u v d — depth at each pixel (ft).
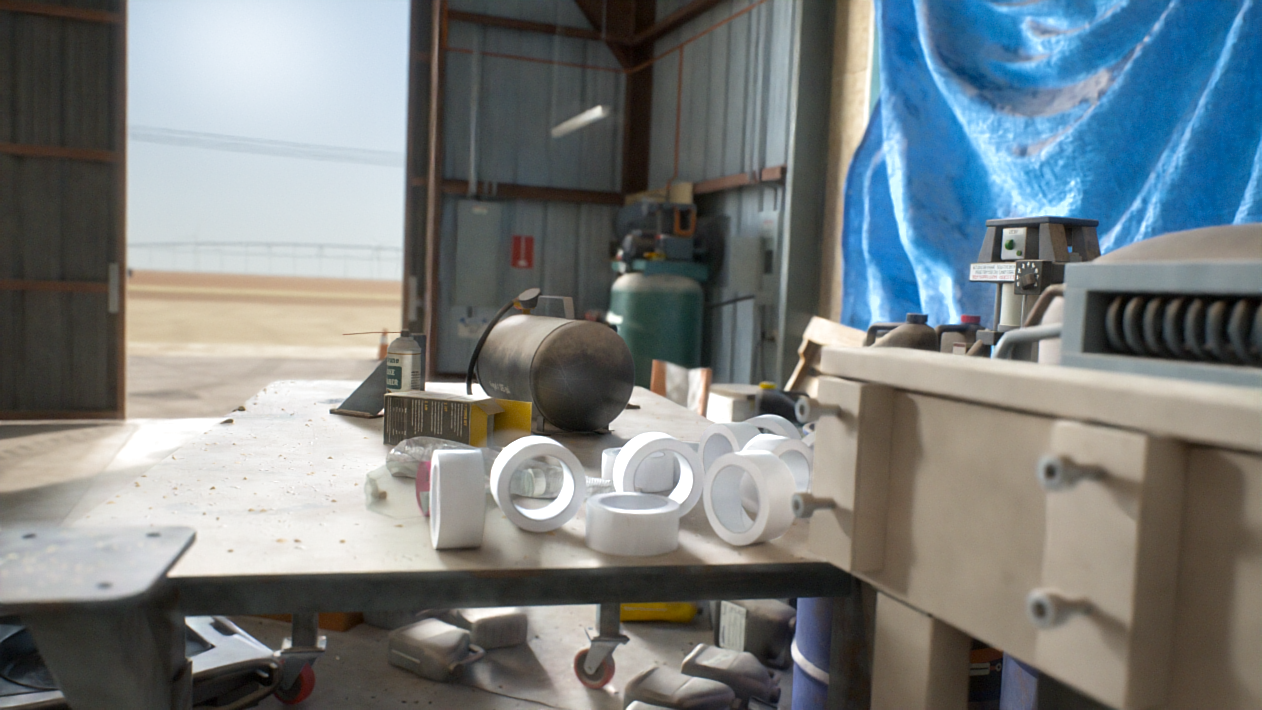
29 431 22.012
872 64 16.741
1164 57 10.526
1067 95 12.022
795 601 11.427
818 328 16.339
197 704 7.782
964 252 13.580
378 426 6.217
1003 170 12.631
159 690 3.154
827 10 18.491
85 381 23.461
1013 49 13.127
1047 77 12.399
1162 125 10.907
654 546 3.463
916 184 14.138
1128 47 11.410
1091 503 2.179
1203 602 2.060
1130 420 2.162
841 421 3.120
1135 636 2.085
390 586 3.450
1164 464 2.070
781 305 18.830
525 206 26.534
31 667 8.045
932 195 14.039
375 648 9.984
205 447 5.214
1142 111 10.862
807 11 18.338
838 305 18.106
